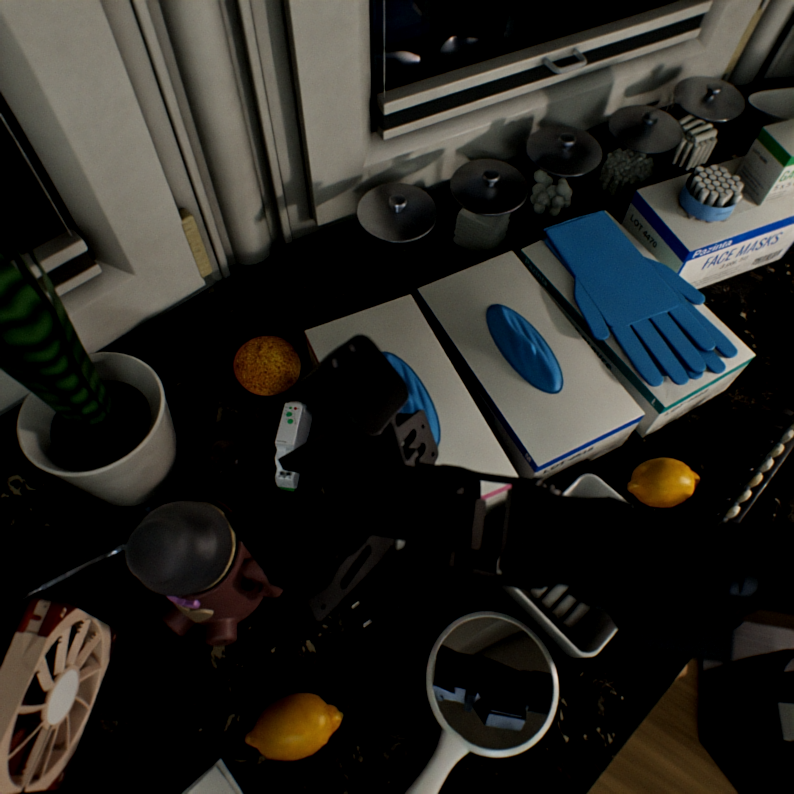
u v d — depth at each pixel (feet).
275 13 1.935
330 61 2.072
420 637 1.913
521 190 2.438
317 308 2.532
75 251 1.962
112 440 1.879
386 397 1.121
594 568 1.032
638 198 2.478
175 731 1.779
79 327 2.161
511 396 2.074
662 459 2.072
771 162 2.330
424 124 2.470
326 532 1.175
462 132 2.597
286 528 1.236
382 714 1.809
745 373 2.410
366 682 1.849
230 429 2.252
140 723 1.787
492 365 2.134
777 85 3.310
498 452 1.971
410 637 1.912
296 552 1.182
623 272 2.311
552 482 2.171
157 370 2.371
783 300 2.592
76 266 2.009
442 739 1.750
